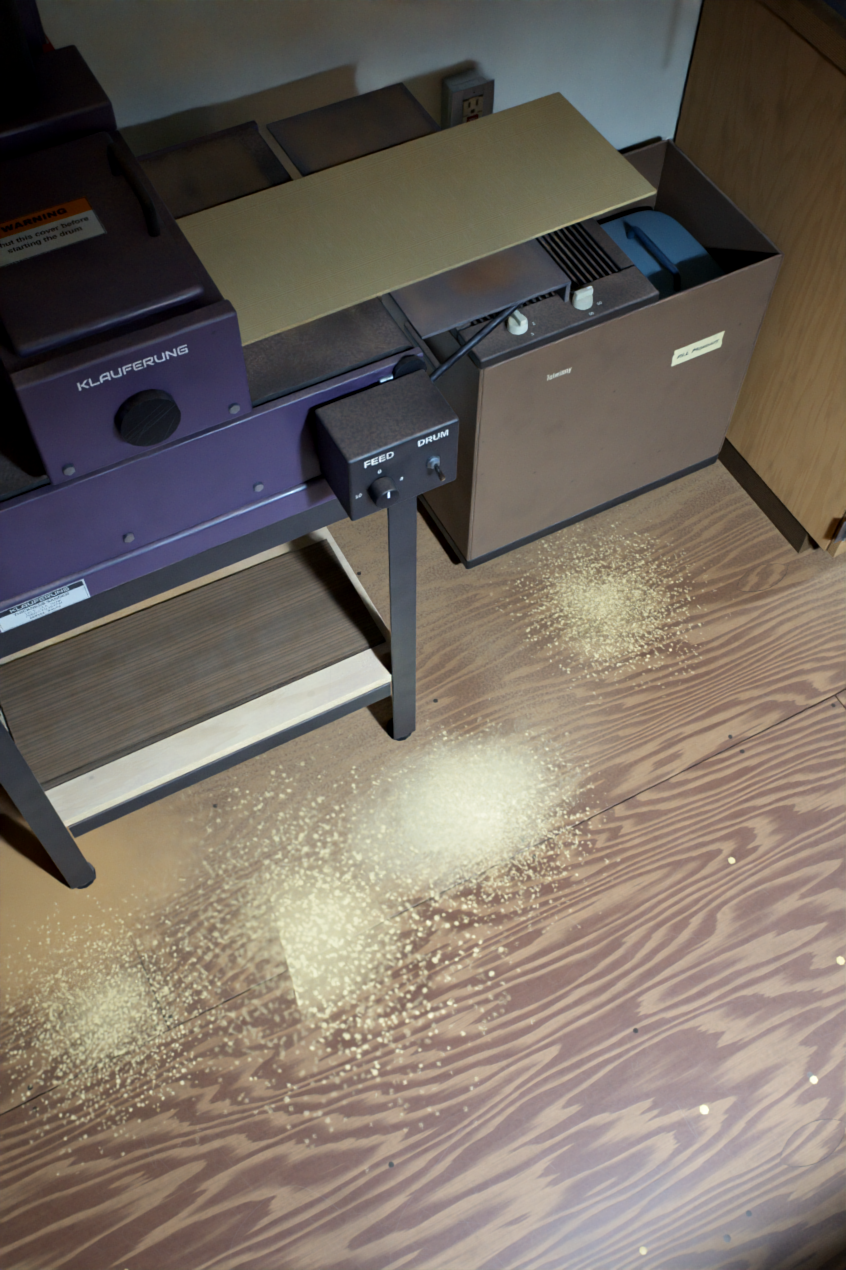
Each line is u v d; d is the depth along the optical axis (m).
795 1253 1.626
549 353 1.777
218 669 1.834
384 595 2.181
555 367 1.810
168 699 1.806
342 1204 1.654
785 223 1.893
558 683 2.087
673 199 2.064
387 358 1.282
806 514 2.154
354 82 1.683
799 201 1.844
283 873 1.903
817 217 1.822
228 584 1.916
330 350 1.282
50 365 1.063
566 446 1.992
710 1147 1.695
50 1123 1.707
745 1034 1.777
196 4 1.490
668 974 1.823
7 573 1.244
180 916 1.866
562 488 2.089
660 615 2.159
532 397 1.841
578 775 1.995
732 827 1.948
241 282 1.329
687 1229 1.640
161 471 1.236
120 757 1.762
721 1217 1.648
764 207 1.923
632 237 2.013
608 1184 1.669
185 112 1.596
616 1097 1.730
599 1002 1.800
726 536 2.254
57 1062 1.751
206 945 1.842
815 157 1.775
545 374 1.812
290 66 1.617
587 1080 1.742
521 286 1.337
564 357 1.802
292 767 2.000
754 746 2.025
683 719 2.051
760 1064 1.755
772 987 1.813
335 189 1.413
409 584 1.649
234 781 1.986
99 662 1.839
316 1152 1.689
